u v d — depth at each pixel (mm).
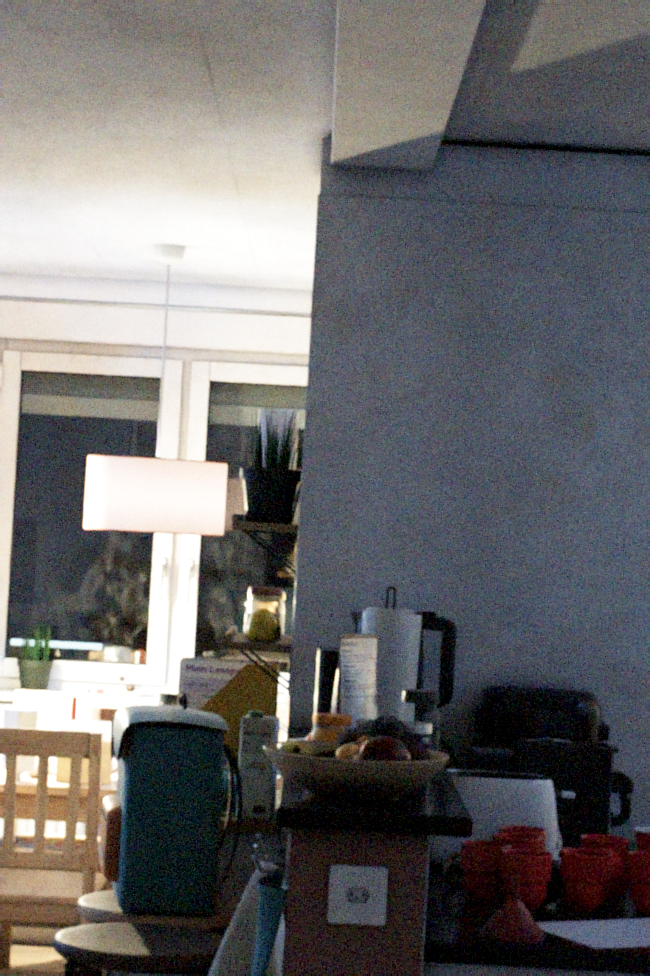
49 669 7954
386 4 3234
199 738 4336
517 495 4709
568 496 4710
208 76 4198
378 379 4711
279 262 7161
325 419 4710
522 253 4716
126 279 7949
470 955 3439
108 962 3934
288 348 7964
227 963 3745
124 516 6677
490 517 4708
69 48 4014
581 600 4707
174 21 3746
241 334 7964
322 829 3421
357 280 4714
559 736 4476
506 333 4714
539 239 4717
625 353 4714
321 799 3501
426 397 4711
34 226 6592
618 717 4704
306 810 3378
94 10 3697
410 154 4522
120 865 4330
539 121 4467
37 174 5557
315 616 4704
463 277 4715
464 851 3829
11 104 4607
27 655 7973
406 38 3452
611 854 3895
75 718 6758
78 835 7810
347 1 3229
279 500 4759
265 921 3446
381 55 3587
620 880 3876
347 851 3420
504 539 4708
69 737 6225
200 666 5176
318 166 5186
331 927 3419
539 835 4037
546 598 4707
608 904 3892
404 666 4293
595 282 4716
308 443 4709
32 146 5129
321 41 3838
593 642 4706
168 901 4321
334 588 4705
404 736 3550
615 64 3890
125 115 4661
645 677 4705
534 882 3728
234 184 5540
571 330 4714
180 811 4325
